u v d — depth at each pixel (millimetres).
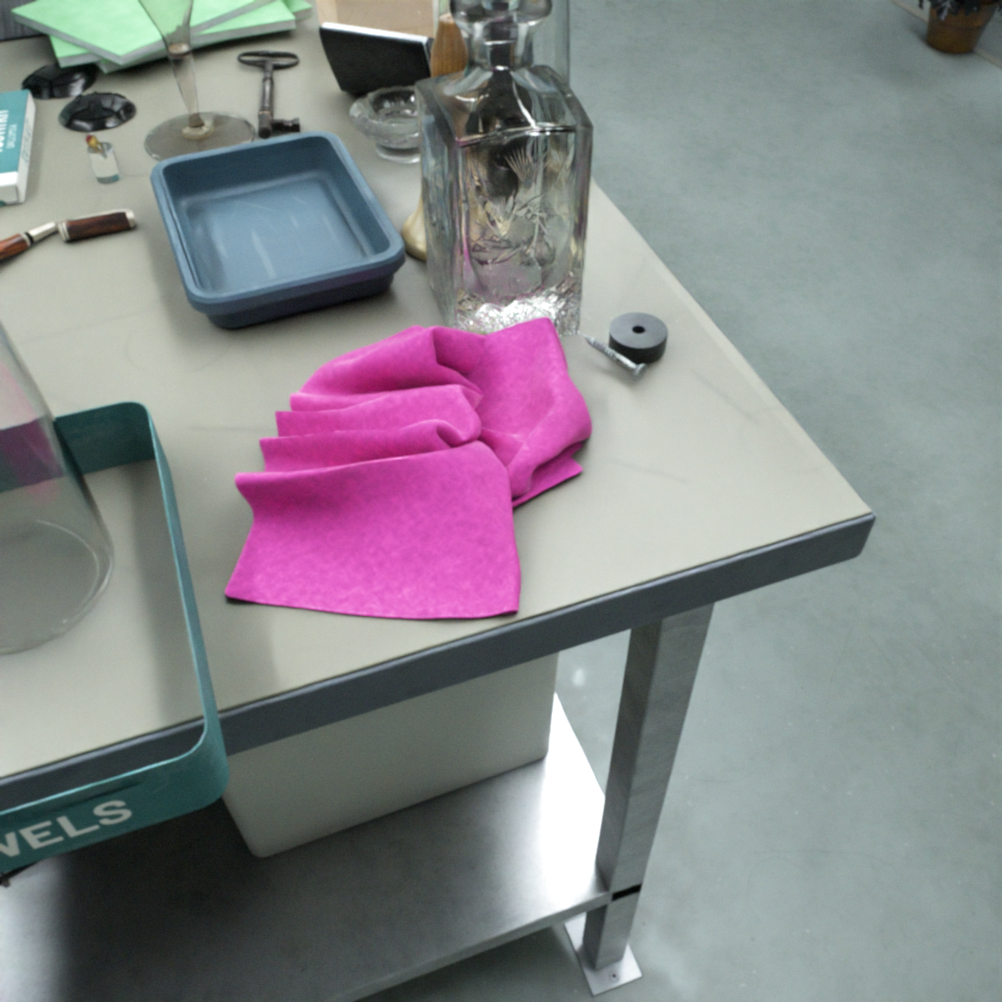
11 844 398
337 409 572
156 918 987
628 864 962
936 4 2800
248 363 641
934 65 2903
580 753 1110
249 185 781
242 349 651
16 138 812
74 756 451
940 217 2334
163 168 744
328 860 1027
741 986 1175
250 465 577
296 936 975
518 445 568
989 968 1188
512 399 601
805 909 1237
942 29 2915
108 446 565
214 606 508
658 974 1185
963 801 1334
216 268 707
